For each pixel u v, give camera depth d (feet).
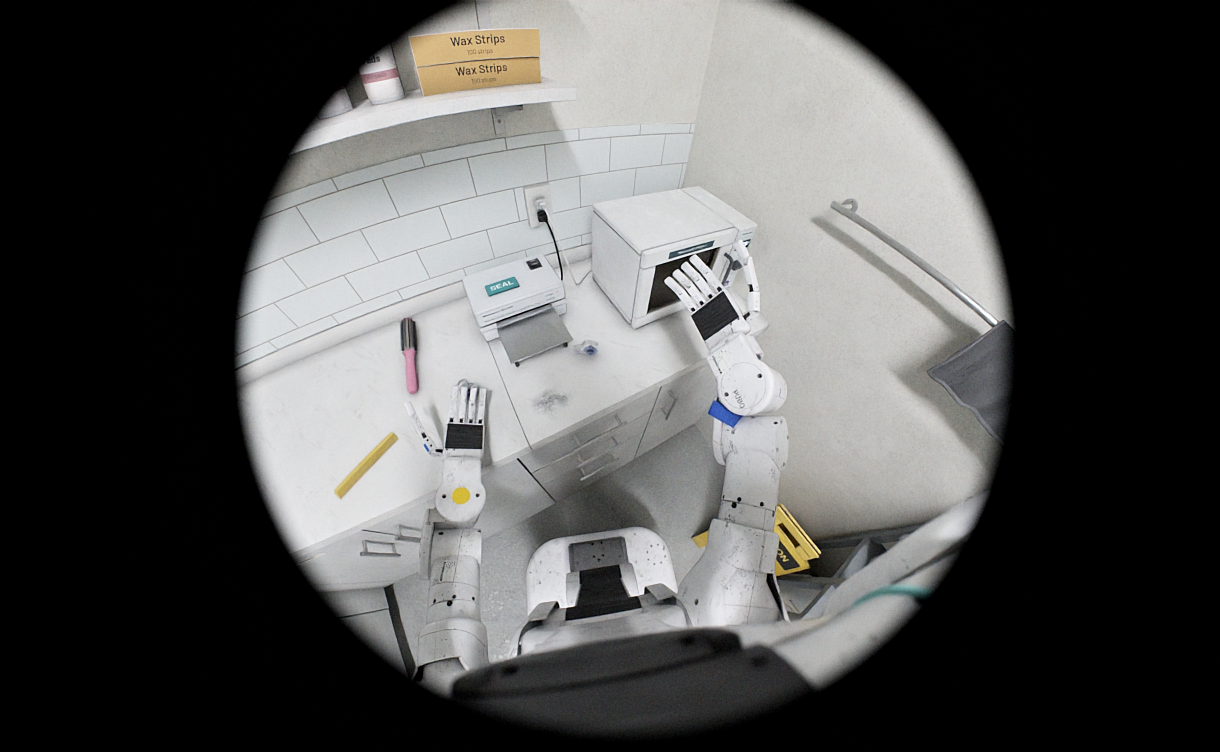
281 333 1.997
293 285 1.835
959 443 1.707
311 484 1.651
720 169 2.772
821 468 3.073
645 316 2.670
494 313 2.318
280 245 1.603
